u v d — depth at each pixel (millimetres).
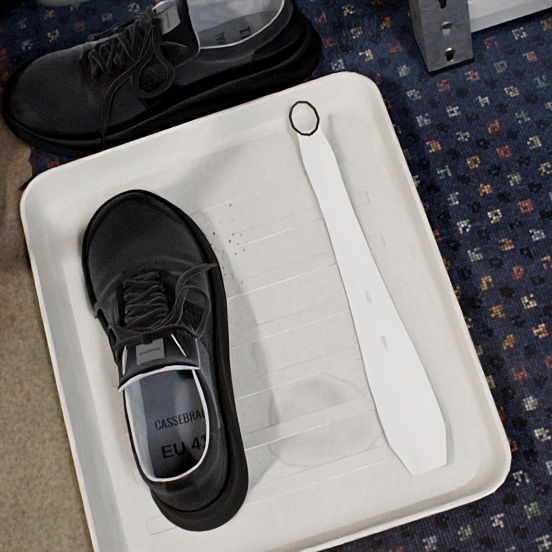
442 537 906
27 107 1058
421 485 918
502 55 1050
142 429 926
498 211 996
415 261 986
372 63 1067
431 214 1005
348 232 1001
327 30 1088
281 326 983
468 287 976
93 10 1138
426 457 919
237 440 935
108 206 997
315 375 965
